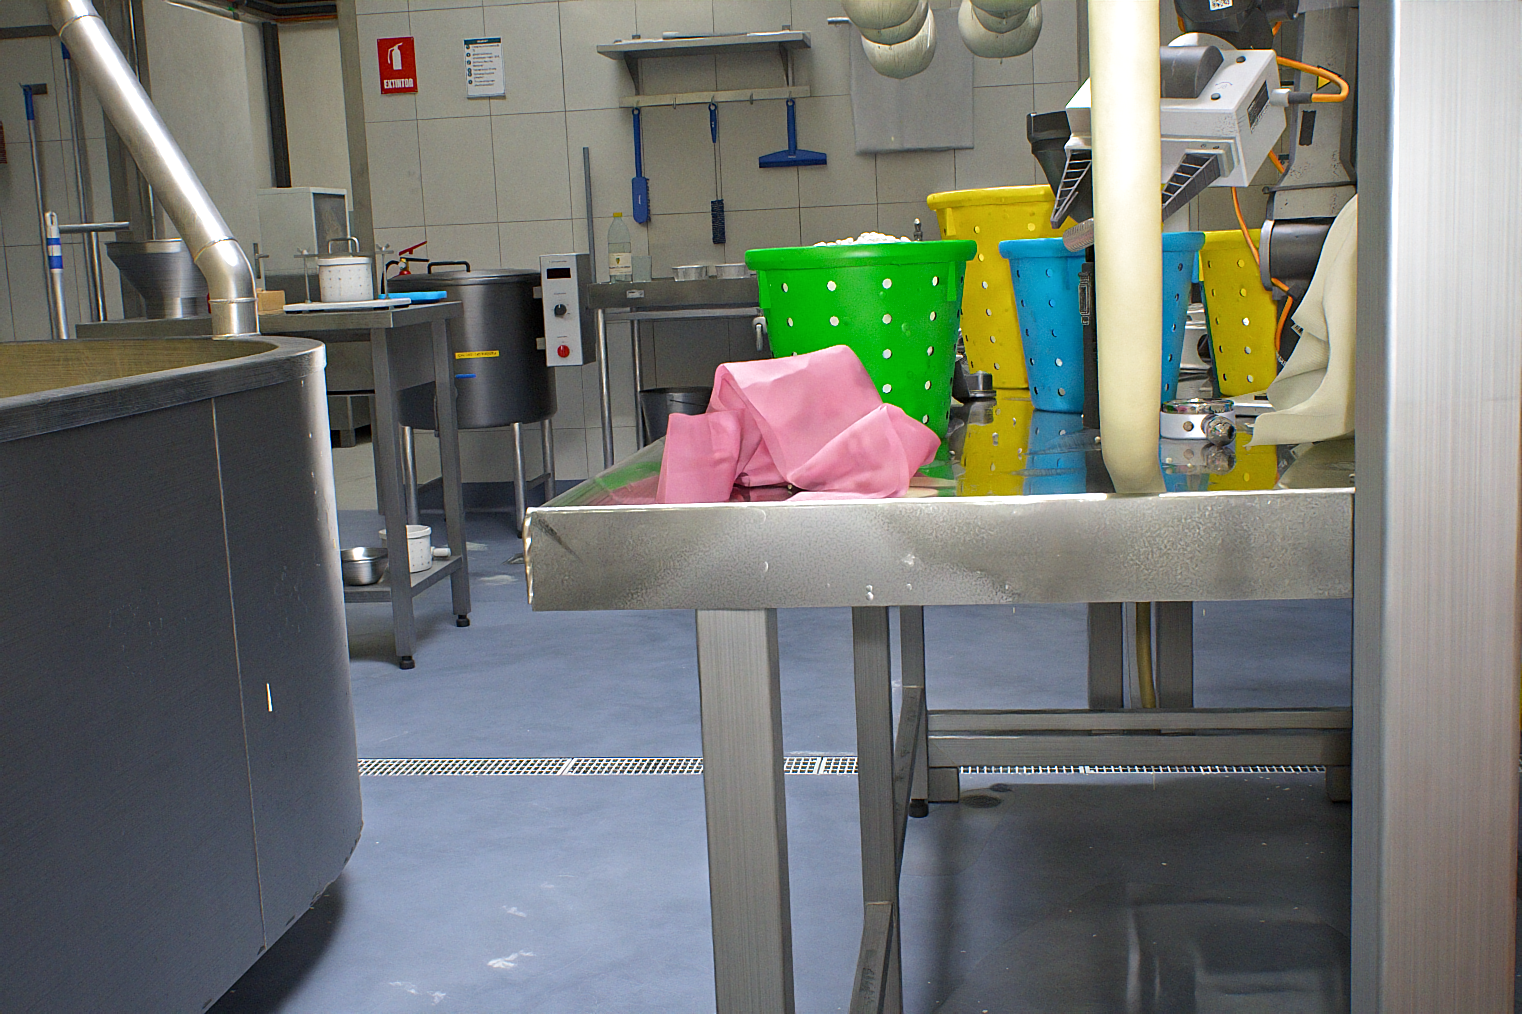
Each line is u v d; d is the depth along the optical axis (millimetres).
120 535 1786
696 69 6195
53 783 1648
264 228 8934
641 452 1115
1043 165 1353
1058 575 827
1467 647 701
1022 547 827
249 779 2077
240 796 2053
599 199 6318
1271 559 812
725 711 902
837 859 2722
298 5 9990
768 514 841
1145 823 2820
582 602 861
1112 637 2877
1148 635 2889
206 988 1953
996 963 2308
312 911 2606
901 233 6191
